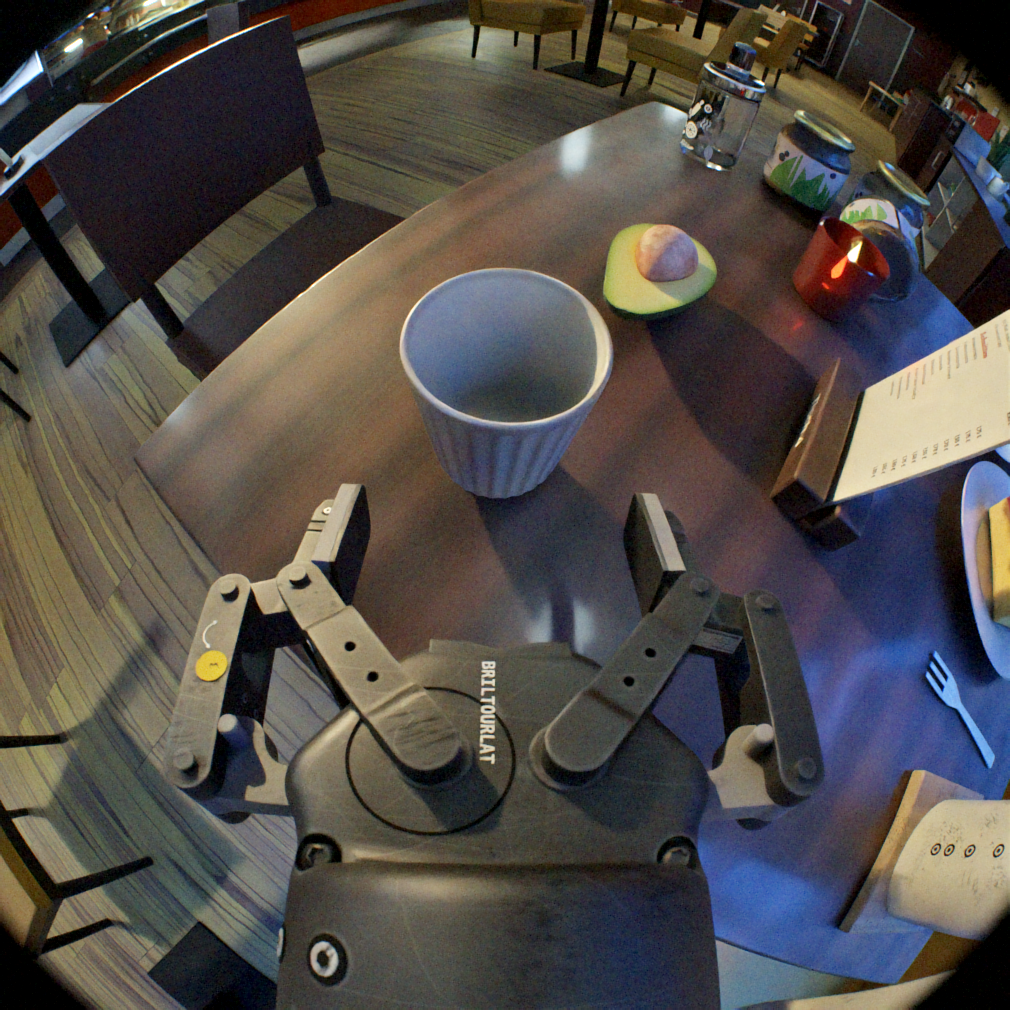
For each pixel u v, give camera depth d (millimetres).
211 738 78
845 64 3527
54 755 734
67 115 658
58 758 733
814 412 252
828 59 3630
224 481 239
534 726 89
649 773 80
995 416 125
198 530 229
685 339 289
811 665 219
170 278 1274
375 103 1756
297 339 274
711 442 262
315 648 97
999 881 69
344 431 253
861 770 196
